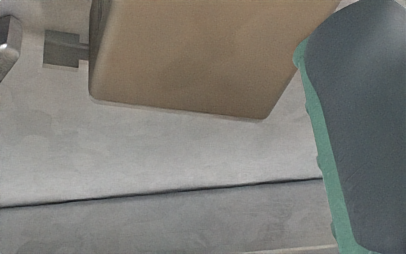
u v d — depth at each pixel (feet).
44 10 0.529
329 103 0.200
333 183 0.181
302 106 0.663
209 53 0.445
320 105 0.207
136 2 0.402
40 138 0.670
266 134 0.698
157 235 0.720
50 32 0.506
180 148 0.706
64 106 0.631
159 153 0.710
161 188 0.770
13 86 0.601
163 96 0.479
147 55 0.442
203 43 0.437
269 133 0.697
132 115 0.651
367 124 0.181
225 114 0.503
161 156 0.715
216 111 0.499
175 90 0.474
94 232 0.726
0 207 0.774
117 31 0.421
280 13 0.420
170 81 0.466
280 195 0.750
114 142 0.686
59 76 0.595
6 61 0.514
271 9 0.417
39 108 0.630
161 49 0.438
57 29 0.547
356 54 0.203
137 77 0.459
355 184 0.170
